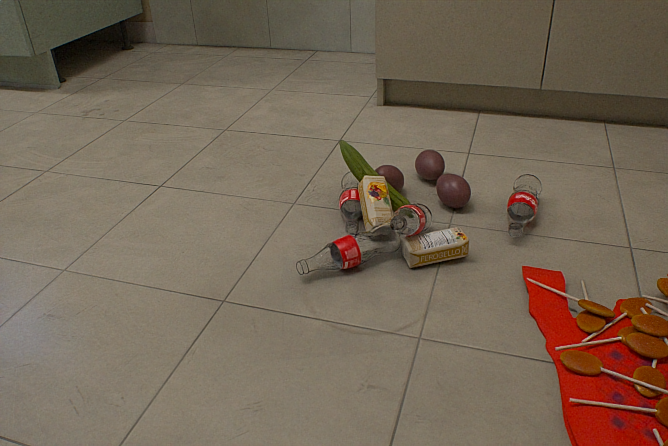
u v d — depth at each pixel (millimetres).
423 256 899
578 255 926
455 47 1362
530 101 1418
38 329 827
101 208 1120
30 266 962
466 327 796
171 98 1641
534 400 684
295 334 798
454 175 1050
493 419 664
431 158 1123
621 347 726
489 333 784
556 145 1277
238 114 1512
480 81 1386
